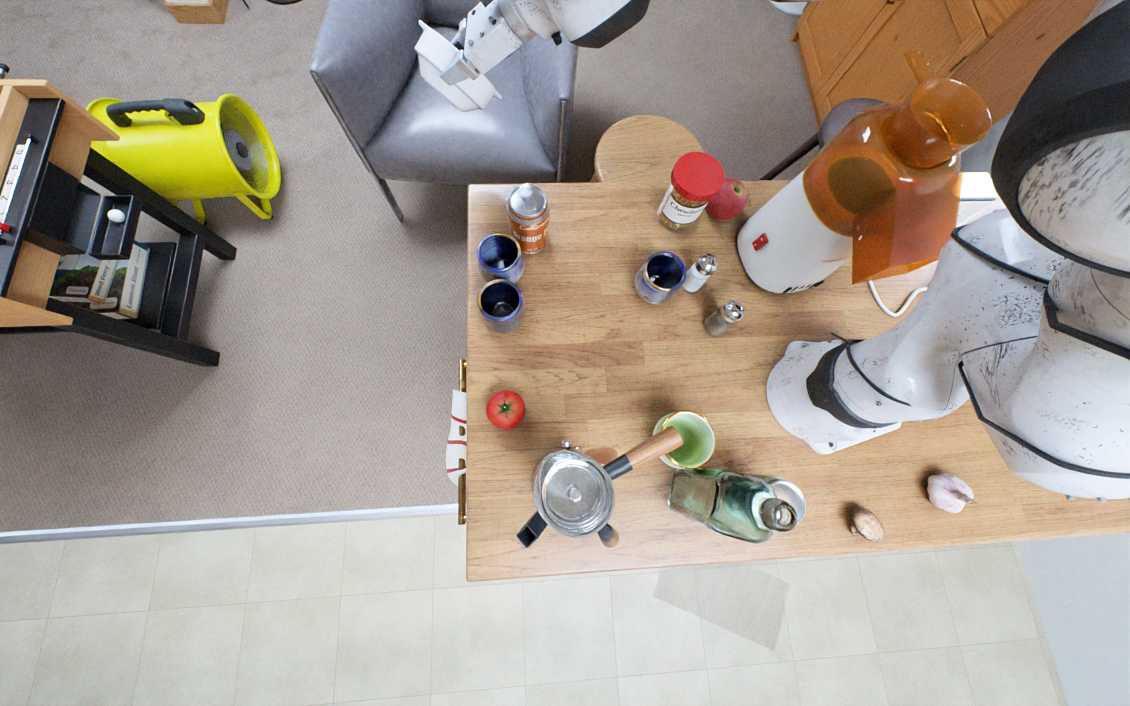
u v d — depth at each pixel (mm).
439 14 1406
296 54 1960
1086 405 289
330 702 1319
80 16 1949
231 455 1492
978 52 1269
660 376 684
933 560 1528
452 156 1365
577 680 1371
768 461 658
